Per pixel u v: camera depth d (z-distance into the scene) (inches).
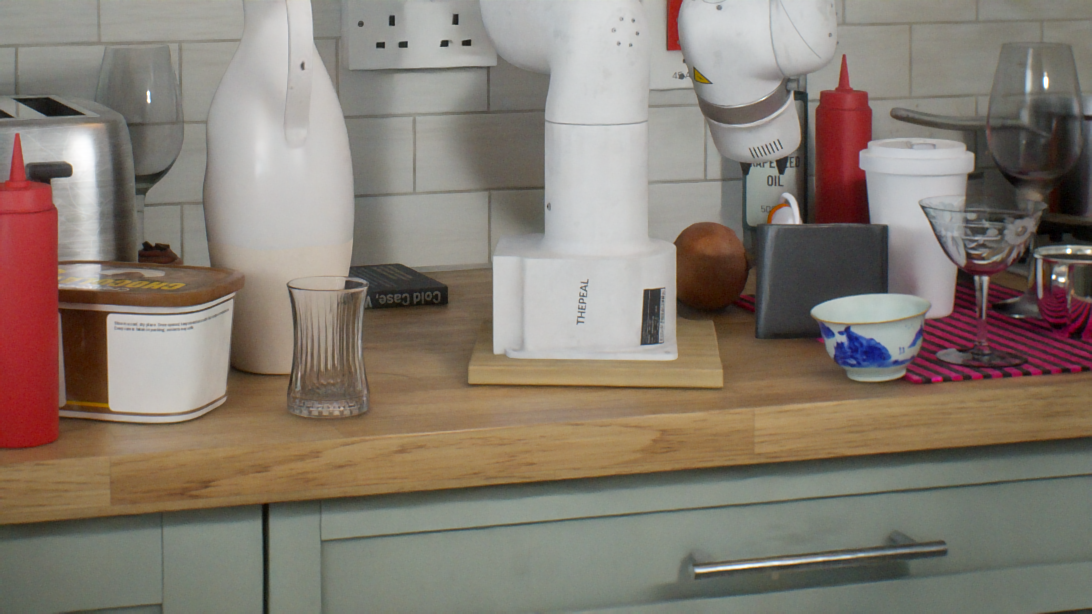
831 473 67.29
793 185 87.52
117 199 70.41
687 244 78.17
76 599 61.31
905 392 66.61
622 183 69.35
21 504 59.19
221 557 62.34
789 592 67.12
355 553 63.72
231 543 62.40
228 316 64.90
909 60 92.33
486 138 87.56
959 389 66.97
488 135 87.58
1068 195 85.48
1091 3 94.49
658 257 69.18
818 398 65.91
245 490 60.81
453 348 73.07
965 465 68.50
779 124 73.69
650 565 66.19
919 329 67.46
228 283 64.17
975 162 93.39
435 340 74.34
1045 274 73.40
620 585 65.96
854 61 91.66
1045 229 91.82
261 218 68.14
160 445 60.83
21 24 82.49
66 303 63.36
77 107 73.92
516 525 64.99
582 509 65.19
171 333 62.74
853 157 85.09
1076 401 67.62
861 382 67.94
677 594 66.47
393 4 84.88
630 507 65.59
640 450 63.87
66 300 63.19
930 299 76.31
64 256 69.63
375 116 86.30
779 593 67.03
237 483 60.74
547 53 70.22
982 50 93.21
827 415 65.41
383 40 84.84
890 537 67.85
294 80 66.91
